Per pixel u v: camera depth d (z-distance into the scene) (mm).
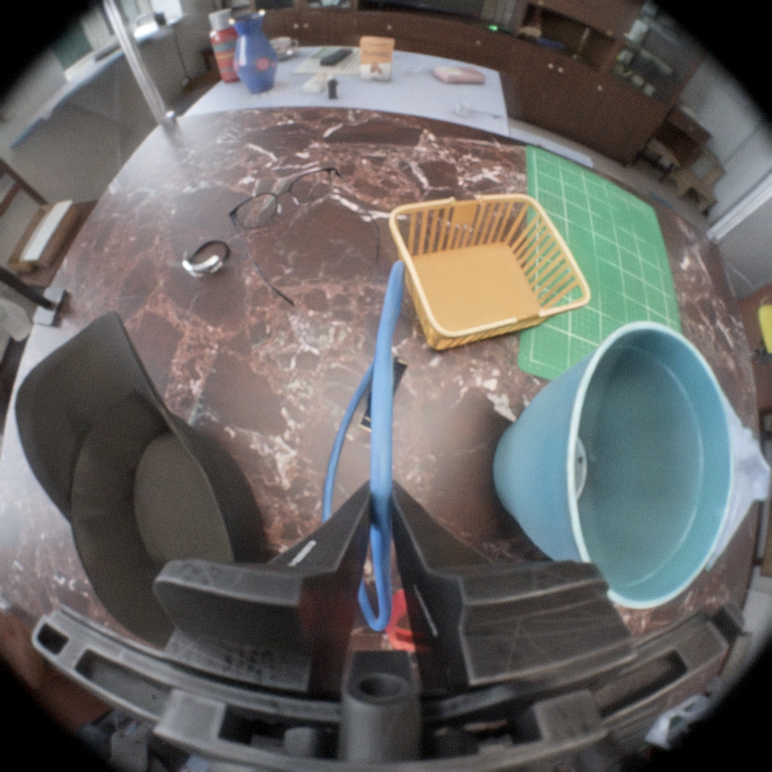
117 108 902
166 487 271
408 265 254
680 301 370
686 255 405
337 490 284
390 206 373
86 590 229
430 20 1089
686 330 356
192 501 269
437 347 316
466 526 280
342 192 377
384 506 109
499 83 697
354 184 382
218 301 329
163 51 1044
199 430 292
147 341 313
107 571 182
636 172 1694
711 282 395
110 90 891
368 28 1199
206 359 311
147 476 272
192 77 1438
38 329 311
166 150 409
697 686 191
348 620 75
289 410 302
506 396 314
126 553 216
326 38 1286
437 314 330
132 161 405
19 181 583
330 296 335
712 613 235
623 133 1398
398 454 295
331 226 360
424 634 63
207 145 408
